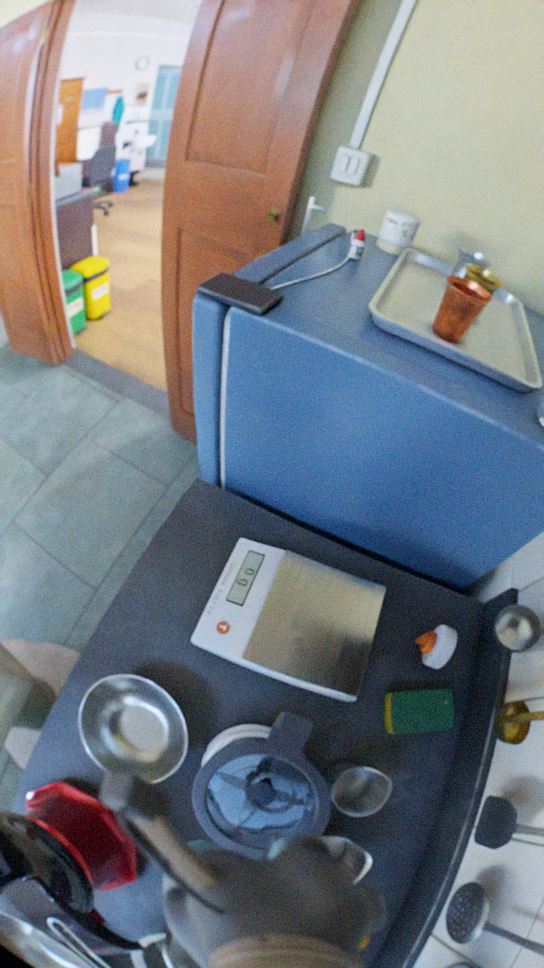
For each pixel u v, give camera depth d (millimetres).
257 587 523
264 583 528
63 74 1631
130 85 2681
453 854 290
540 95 491
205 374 515
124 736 348
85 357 1794
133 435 1604
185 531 582
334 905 71
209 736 396
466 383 458
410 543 655
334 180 792
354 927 61
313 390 477
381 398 453
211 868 79
